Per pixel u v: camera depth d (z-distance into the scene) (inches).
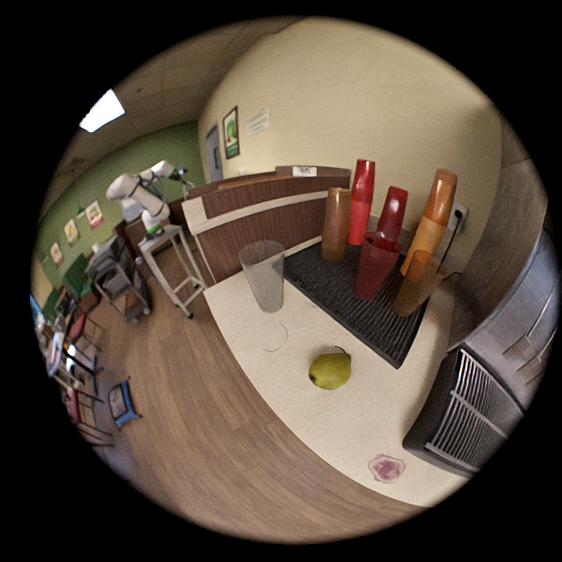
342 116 16.40
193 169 95.68
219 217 13.57
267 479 14.29
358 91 10.54
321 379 7.58
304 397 8.34
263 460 19.18
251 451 20.99
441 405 4.36
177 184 93.58
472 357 5.80
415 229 19.41
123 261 44.90
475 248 10.50
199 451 17.31
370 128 14.96
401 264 18.36
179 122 55.52
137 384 26.54
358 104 12.74
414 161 13.57
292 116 22.78
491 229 6.43
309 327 12.59
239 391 34.36
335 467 4.21
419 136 10.26
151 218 28.71
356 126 16.30
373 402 7.53
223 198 12.91
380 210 22.99
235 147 46.58
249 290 15.85
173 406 26.09
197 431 22.34
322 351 10.93
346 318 12.95
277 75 14.44
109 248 28.81
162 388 29.41
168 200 95.67
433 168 11.86
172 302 58.00
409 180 16.06
